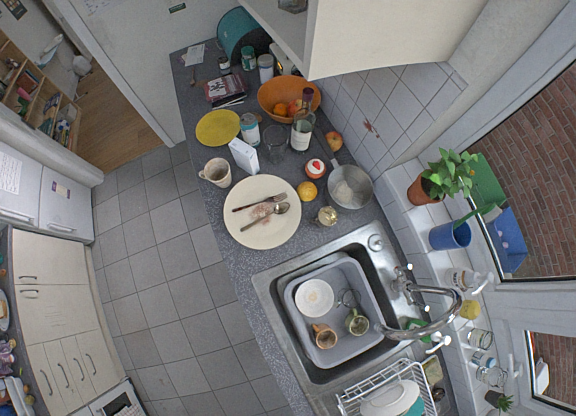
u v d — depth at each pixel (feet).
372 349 2.071
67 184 4.499
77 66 7.100
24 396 1.244
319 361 2.000
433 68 1.018
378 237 2.256
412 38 0.688
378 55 0.756
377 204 2.407
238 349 4.429
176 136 5.855
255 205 2.324
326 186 2.290
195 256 5.126
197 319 4.643
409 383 1.454
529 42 0.518
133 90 3.771
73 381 2.354
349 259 2.316
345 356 1.985
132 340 4.375
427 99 1.195
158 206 5.533
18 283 2.233
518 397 0.963
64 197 4.265
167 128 5.383
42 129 4.733
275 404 3.952
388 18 0.566
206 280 4.947
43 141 3.360
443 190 1.418
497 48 0.581
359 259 2.511
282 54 2.670
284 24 0.862
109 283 4.838
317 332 2.227
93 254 5.079
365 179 2.315
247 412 3.866
